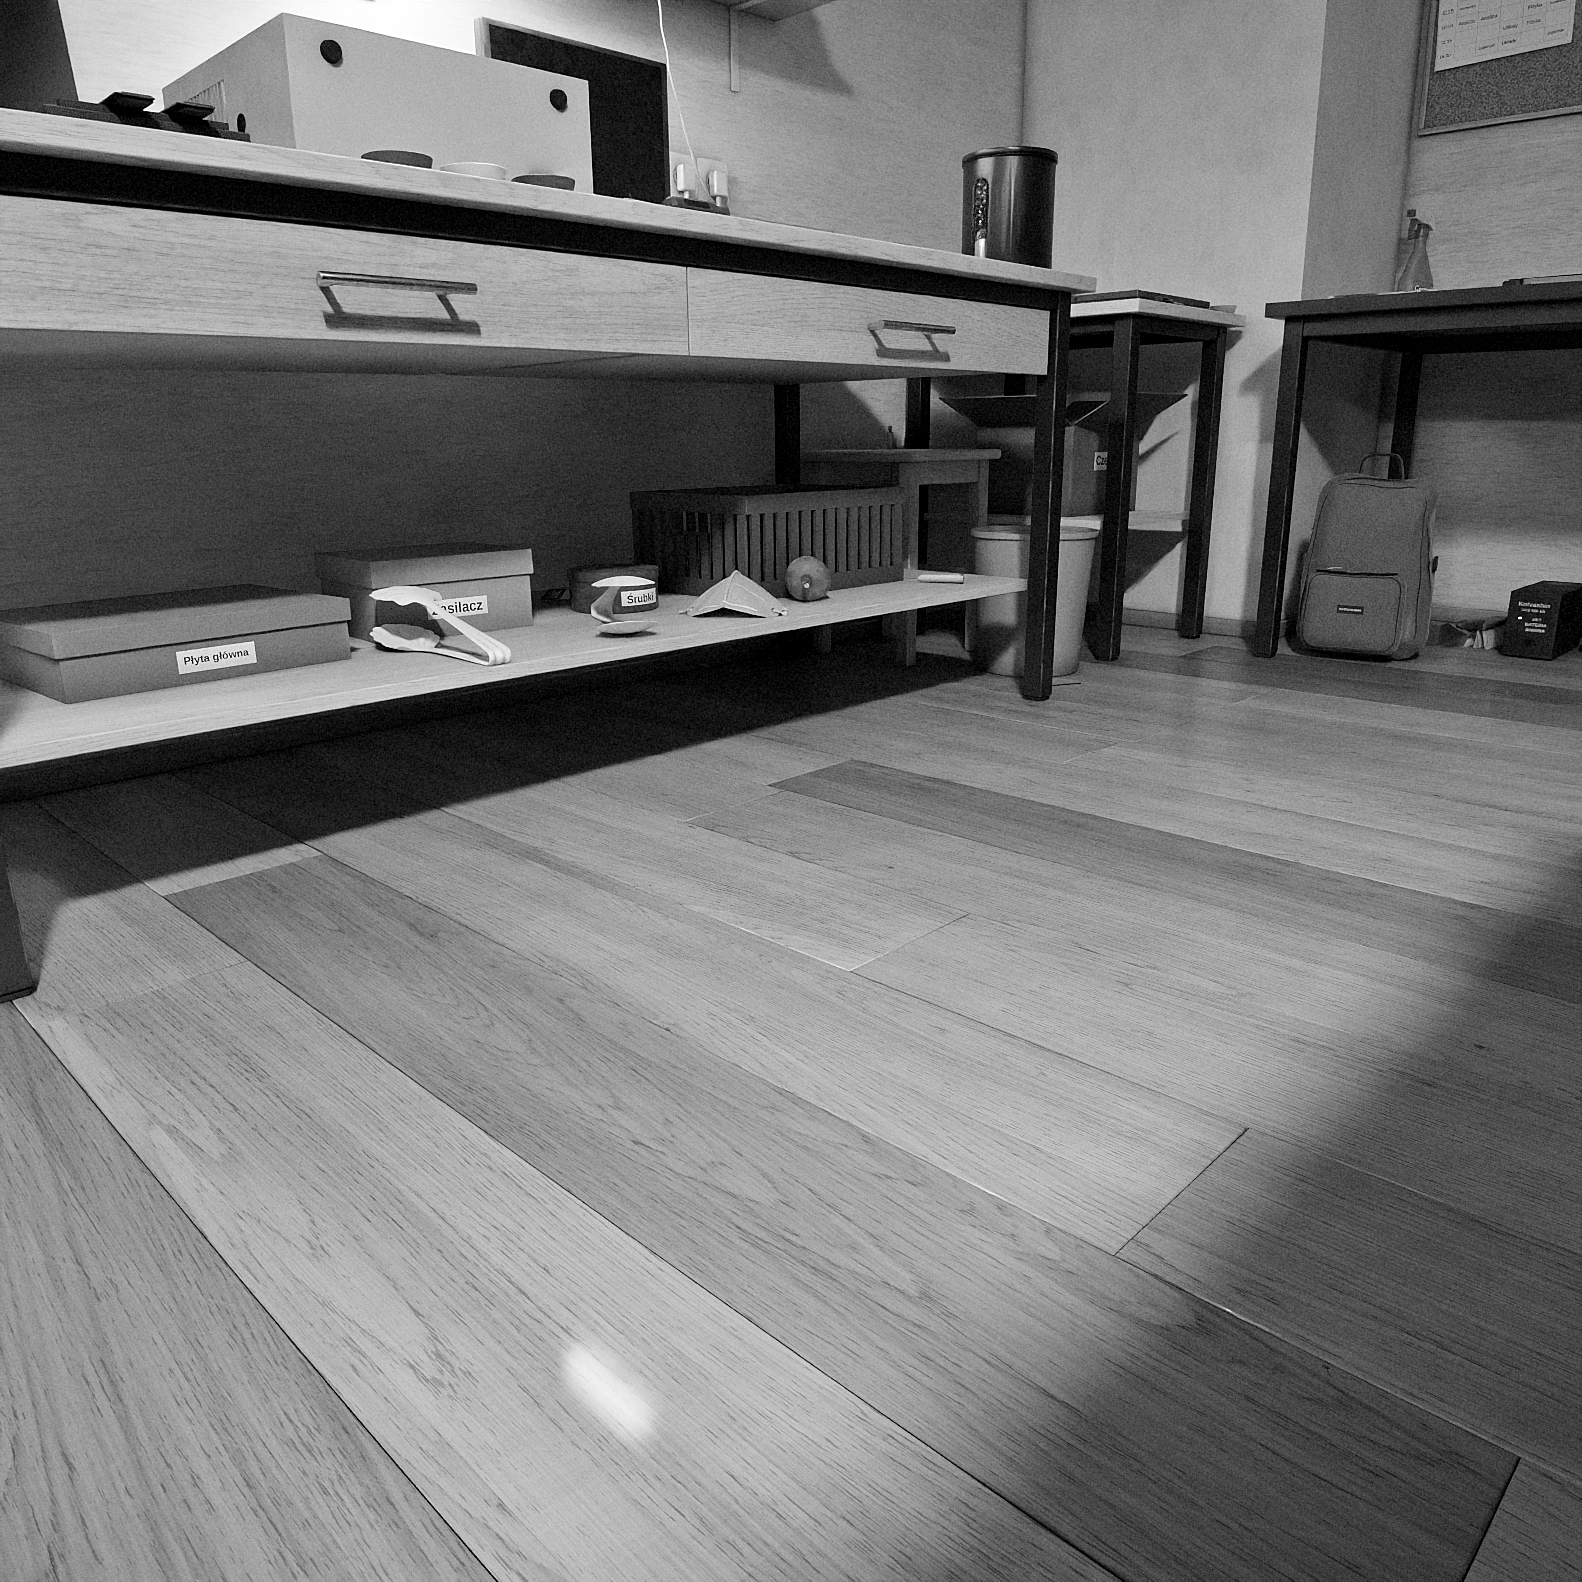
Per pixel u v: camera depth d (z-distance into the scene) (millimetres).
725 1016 1017
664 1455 574
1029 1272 698
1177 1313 662
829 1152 820
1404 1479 550
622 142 1970
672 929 1199
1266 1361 626
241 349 1307
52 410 1610
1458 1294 671
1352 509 2515
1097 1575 508
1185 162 2728
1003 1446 576
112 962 1134
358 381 1910
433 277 1214
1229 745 1875
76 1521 536
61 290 981
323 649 1441
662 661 2469
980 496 2612
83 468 1652
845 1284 691
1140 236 2843
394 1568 515
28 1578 507
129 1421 594
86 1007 1042
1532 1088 882
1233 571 2863
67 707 1221
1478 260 2859
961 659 2624
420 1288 691
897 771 1753
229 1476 562
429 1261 714
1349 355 2874
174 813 1597
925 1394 609
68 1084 915
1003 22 2863
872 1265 707
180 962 1133
